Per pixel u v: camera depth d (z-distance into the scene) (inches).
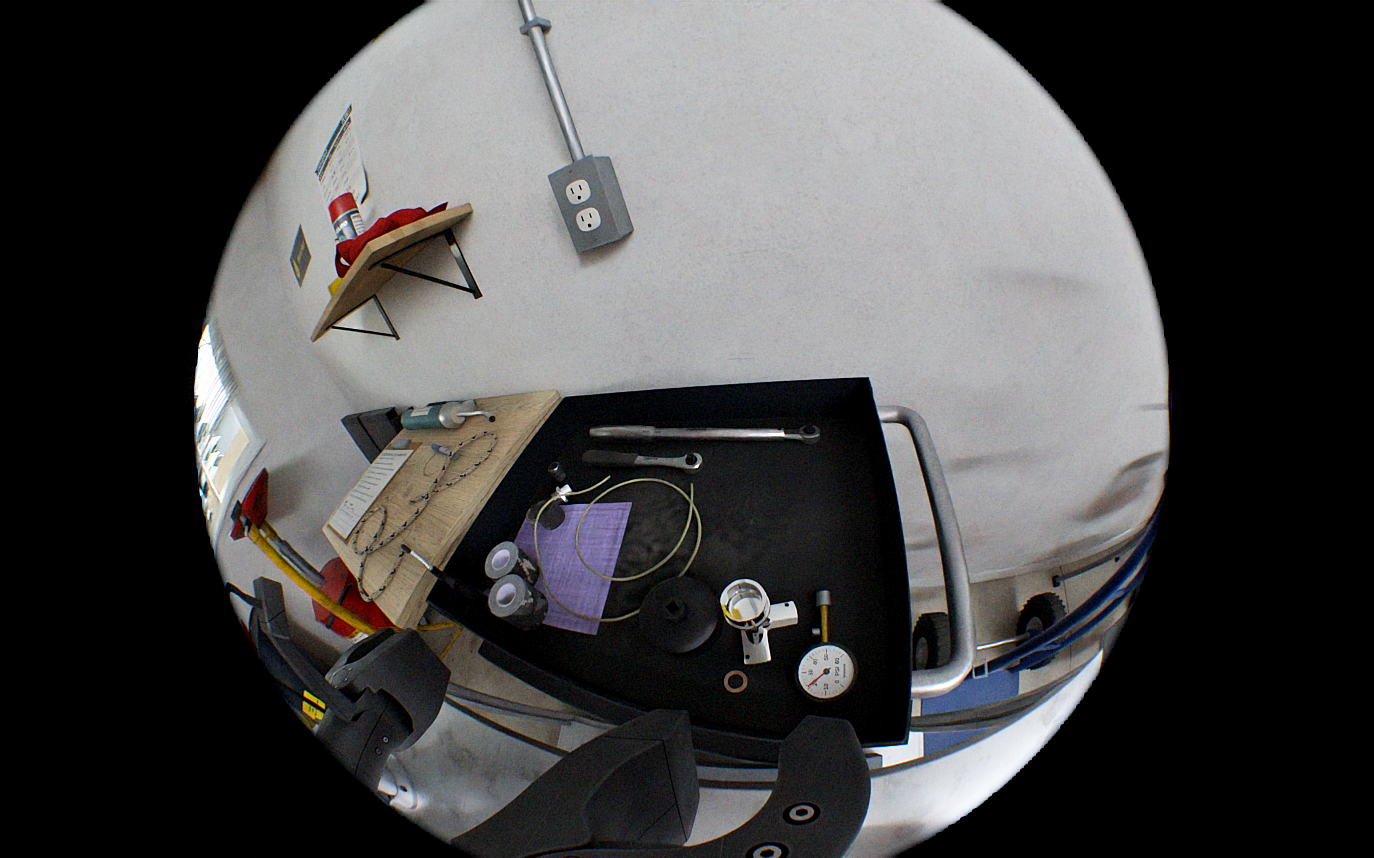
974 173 8.94
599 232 14.73
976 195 9.61
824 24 6.56
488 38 8.23
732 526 15.04
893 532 10.72
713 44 8.68
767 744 7.82
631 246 16.89
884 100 8.49
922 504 24.13
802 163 11.88
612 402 23.05
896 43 5.95
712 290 17.56
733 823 4.88
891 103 8.46
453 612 13.48
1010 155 7.18
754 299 17.26
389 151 13.64
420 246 17.74
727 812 5.29
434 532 15.95
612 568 14.76
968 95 6.21
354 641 30.68
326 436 42.60
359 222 14.91
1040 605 18.96
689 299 18.28
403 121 11.93
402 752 6.28
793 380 18.09
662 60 9.65
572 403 24.28
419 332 26.36
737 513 15.53
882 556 11.68
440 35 6.94
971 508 22.81
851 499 14.18
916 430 13.74
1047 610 17.33
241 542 17.29
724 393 19.98
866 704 7.47
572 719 28.14
